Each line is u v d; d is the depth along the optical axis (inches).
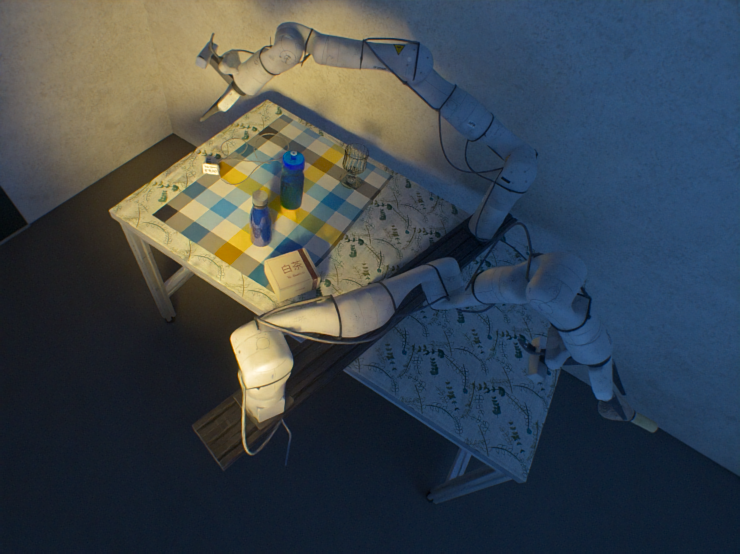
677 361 68.06
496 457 43.48
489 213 53.54
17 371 65.79
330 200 58.18
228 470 63.88
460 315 52.03
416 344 48.76
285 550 59.84
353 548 61.49
